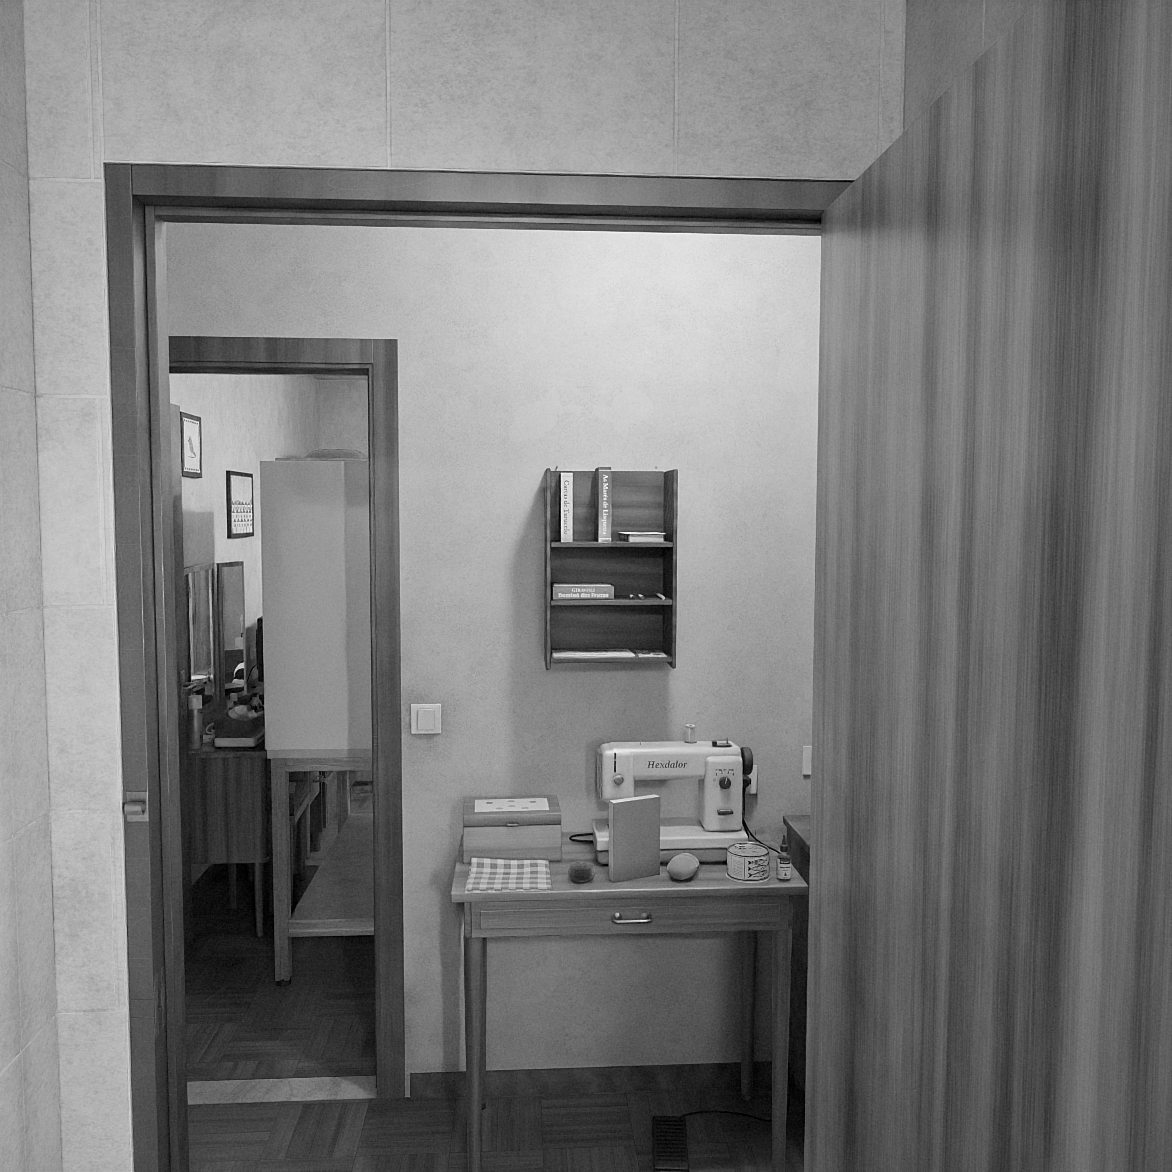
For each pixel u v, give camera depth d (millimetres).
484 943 2789
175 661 1375
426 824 2832
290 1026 3275
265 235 2695
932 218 930
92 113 1210
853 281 1150
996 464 806
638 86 1249
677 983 2911
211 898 4355
